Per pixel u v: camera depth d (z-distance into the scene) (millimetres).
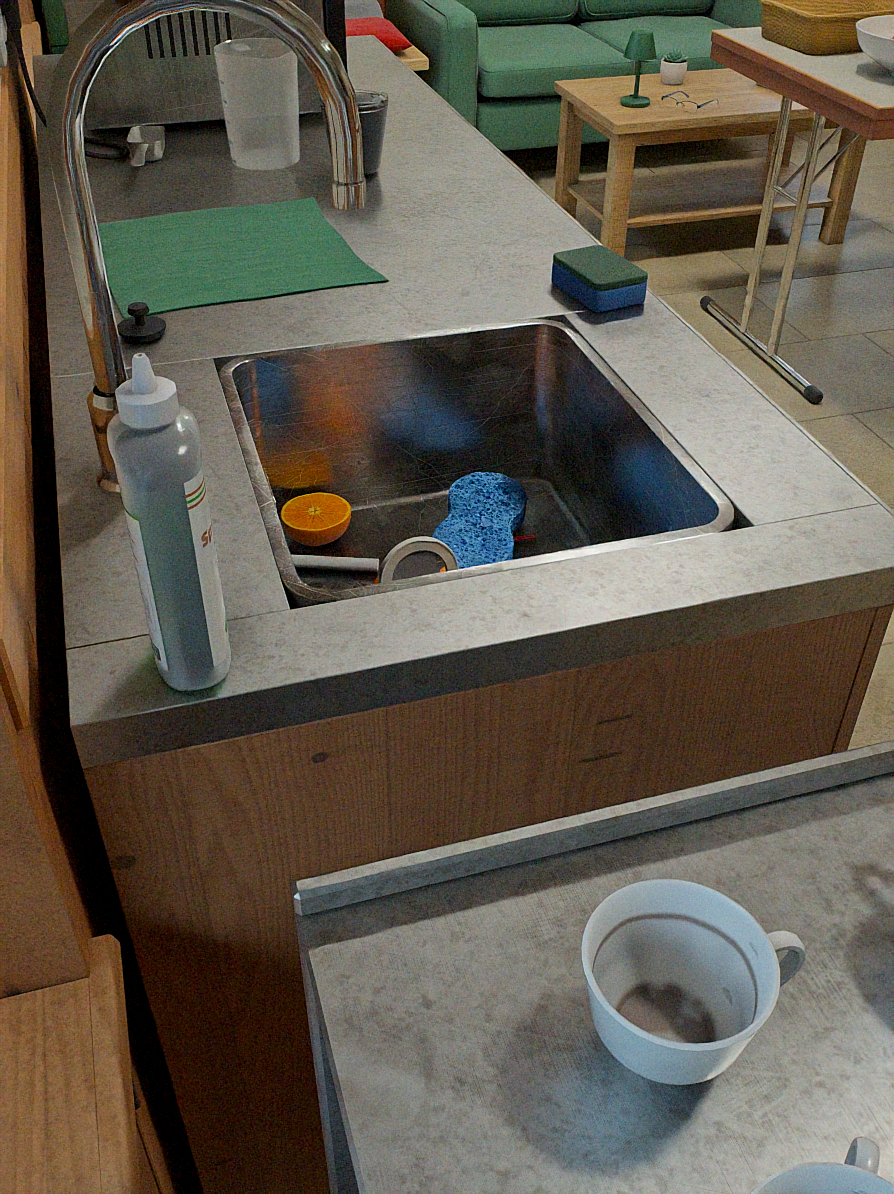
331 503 1159
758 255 2992
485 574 810
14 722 632
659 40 4142
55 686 863
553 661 775
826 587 811
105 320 808
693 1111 479
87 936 783
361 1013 514
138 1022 1021
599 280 1145
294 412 1121
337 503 1159
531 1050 500
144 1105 946
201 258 1262
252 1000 912
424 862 559
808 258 3633
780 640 833
